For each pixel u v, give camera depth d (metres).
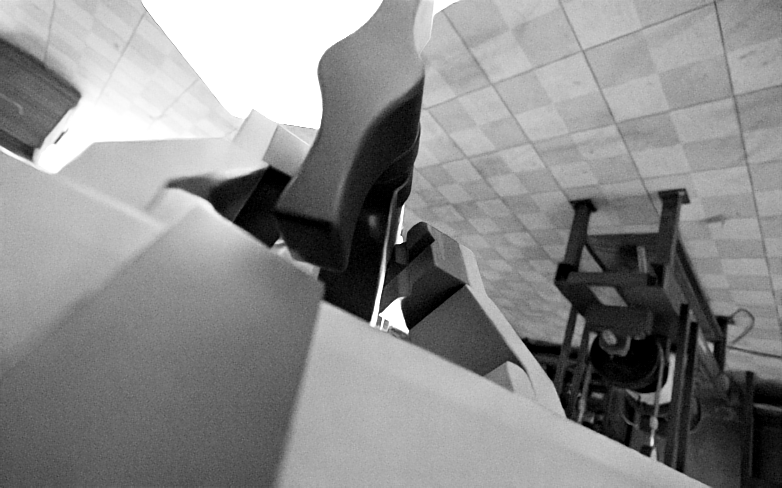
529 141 1.580
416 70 0.060
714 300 2.107
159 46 1.901
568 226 1.992
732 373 2.858
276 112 0.198
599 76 1.234
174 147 0.050
